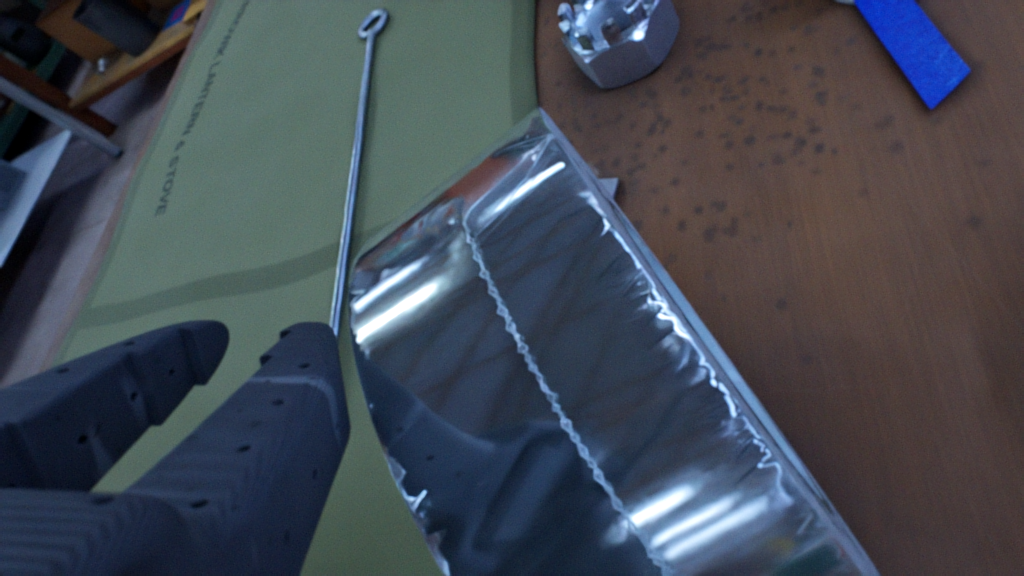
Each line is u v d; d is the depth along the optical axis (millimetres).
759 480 79
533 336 89
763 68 258
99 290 498
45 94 3223
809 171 226
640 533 82
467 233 101
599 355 85
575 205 94
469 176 118
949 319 182
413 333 100
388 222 341
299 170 417
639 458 82
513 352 90
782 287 212
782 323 206
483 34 375
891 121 218
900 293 192
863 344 191
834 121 230
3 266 3407
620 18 307
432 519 90
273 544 68
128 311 456
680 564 82
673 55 288
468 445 90
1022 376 167
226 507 63
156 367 102
